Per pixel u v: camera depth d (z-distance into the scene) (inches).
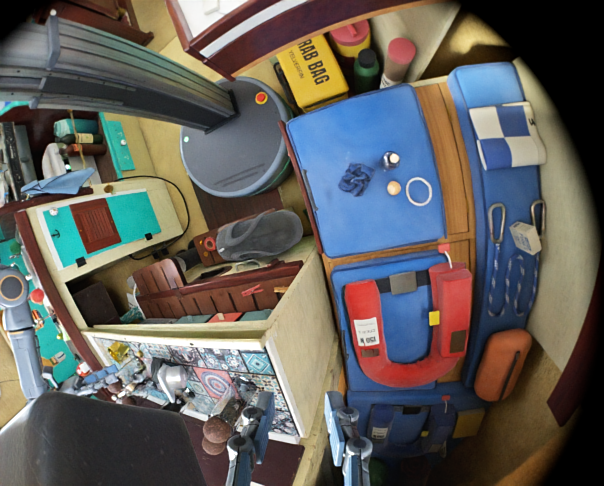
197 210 49.34
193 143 31.66
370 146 15.57
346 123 15.44
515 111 7.41
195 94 18.55
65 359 38.51
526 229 9.84
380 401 26.88
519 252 12.08
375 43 16.40
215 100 22.21
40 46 5.36
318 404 19.93
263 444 4.57
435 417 21.05
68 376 38.23
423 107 13.29
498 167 10.20
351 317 21.62
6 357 27.66
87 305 34.47
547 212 8.98
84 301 34.05
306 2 5.13
